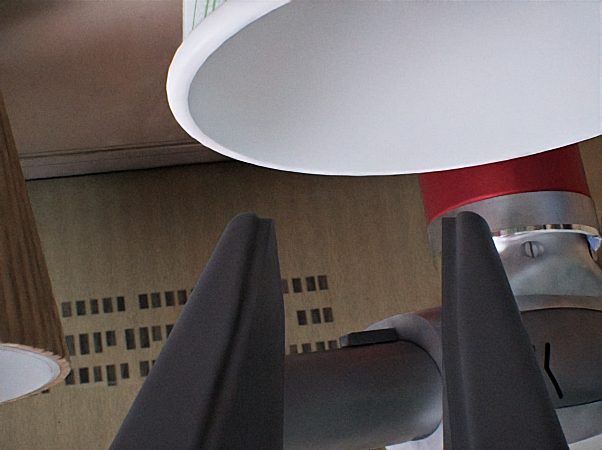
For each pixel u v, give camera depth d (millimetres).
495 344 83
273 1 153
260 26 211
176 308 482
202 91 191
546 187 301
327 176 501
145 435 79
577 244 303
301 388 249
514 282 295
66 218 491
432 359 272
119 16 379
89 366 473
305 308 484
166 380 83
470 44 222
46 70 408
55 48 394
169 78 173
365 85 219
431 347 272
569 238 302
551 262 297
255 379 89
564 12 215
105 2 370
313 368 255
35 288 317
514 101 218
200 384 82
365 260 491
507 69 219
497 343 83
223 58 201
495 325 85
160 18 383
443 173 309
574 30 214
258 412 90
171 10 379
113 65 410
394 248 493
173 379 83
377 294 487
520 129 217
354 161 215
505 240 298
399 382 263
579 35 214
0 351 360
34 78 412
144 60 409
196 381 82
